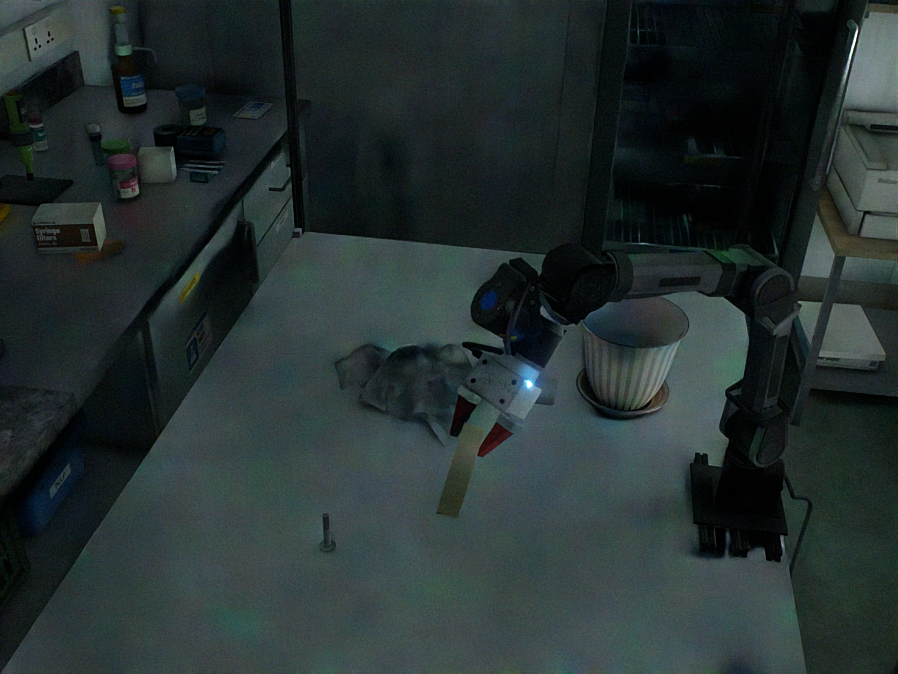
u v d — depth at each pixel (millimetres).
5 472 1369
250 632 1274
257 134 2497
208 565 1373
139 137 2462
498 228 3373
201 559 1382
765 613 1321
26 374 1573
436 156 3262
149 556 1385
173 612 1299
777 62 1872
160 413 1961
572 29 2969
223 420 1656
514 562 1392
